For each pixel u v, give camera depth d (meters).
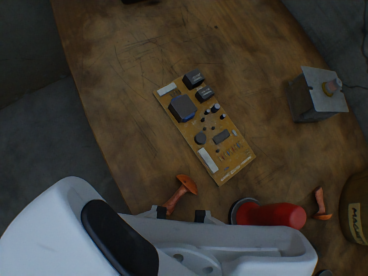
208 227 0.178
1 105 1.024
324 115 0.361
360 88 0.416
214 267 0.124
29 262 0.059
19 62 0.850
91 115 0.319
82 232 0.058
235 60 0.400
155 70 0.359
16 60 0.826
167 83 0.358
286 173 0.369
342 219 0.365
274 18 0.464
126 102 0.336
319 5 0.410
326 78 0.349
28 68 0.928
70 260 0.056
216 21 0.416
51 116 1.121
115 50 0.352
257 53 0.419
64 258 0.057
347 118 0.445
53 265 0.057
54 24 0.787
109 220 0.072
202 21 0.408
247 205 0.317
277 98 0.402
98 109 0.324
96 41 0.349
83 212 0.064
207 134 0.346
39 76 1.037
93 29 0.353
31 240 0.060
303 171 0.379
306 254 0.127
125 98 0.337
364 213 0.308
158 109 0.344
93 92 0.328
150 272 0.064
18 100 1.091
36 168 1.041
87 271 0.055
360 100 0.429
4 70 0.824
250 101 0.385
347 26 0.375
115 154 0.315
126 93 0.339
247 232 0.172
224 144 0.349
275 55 0.430
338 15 0.381
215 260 0.127
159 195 0.315
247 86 0.392
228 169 0.341
